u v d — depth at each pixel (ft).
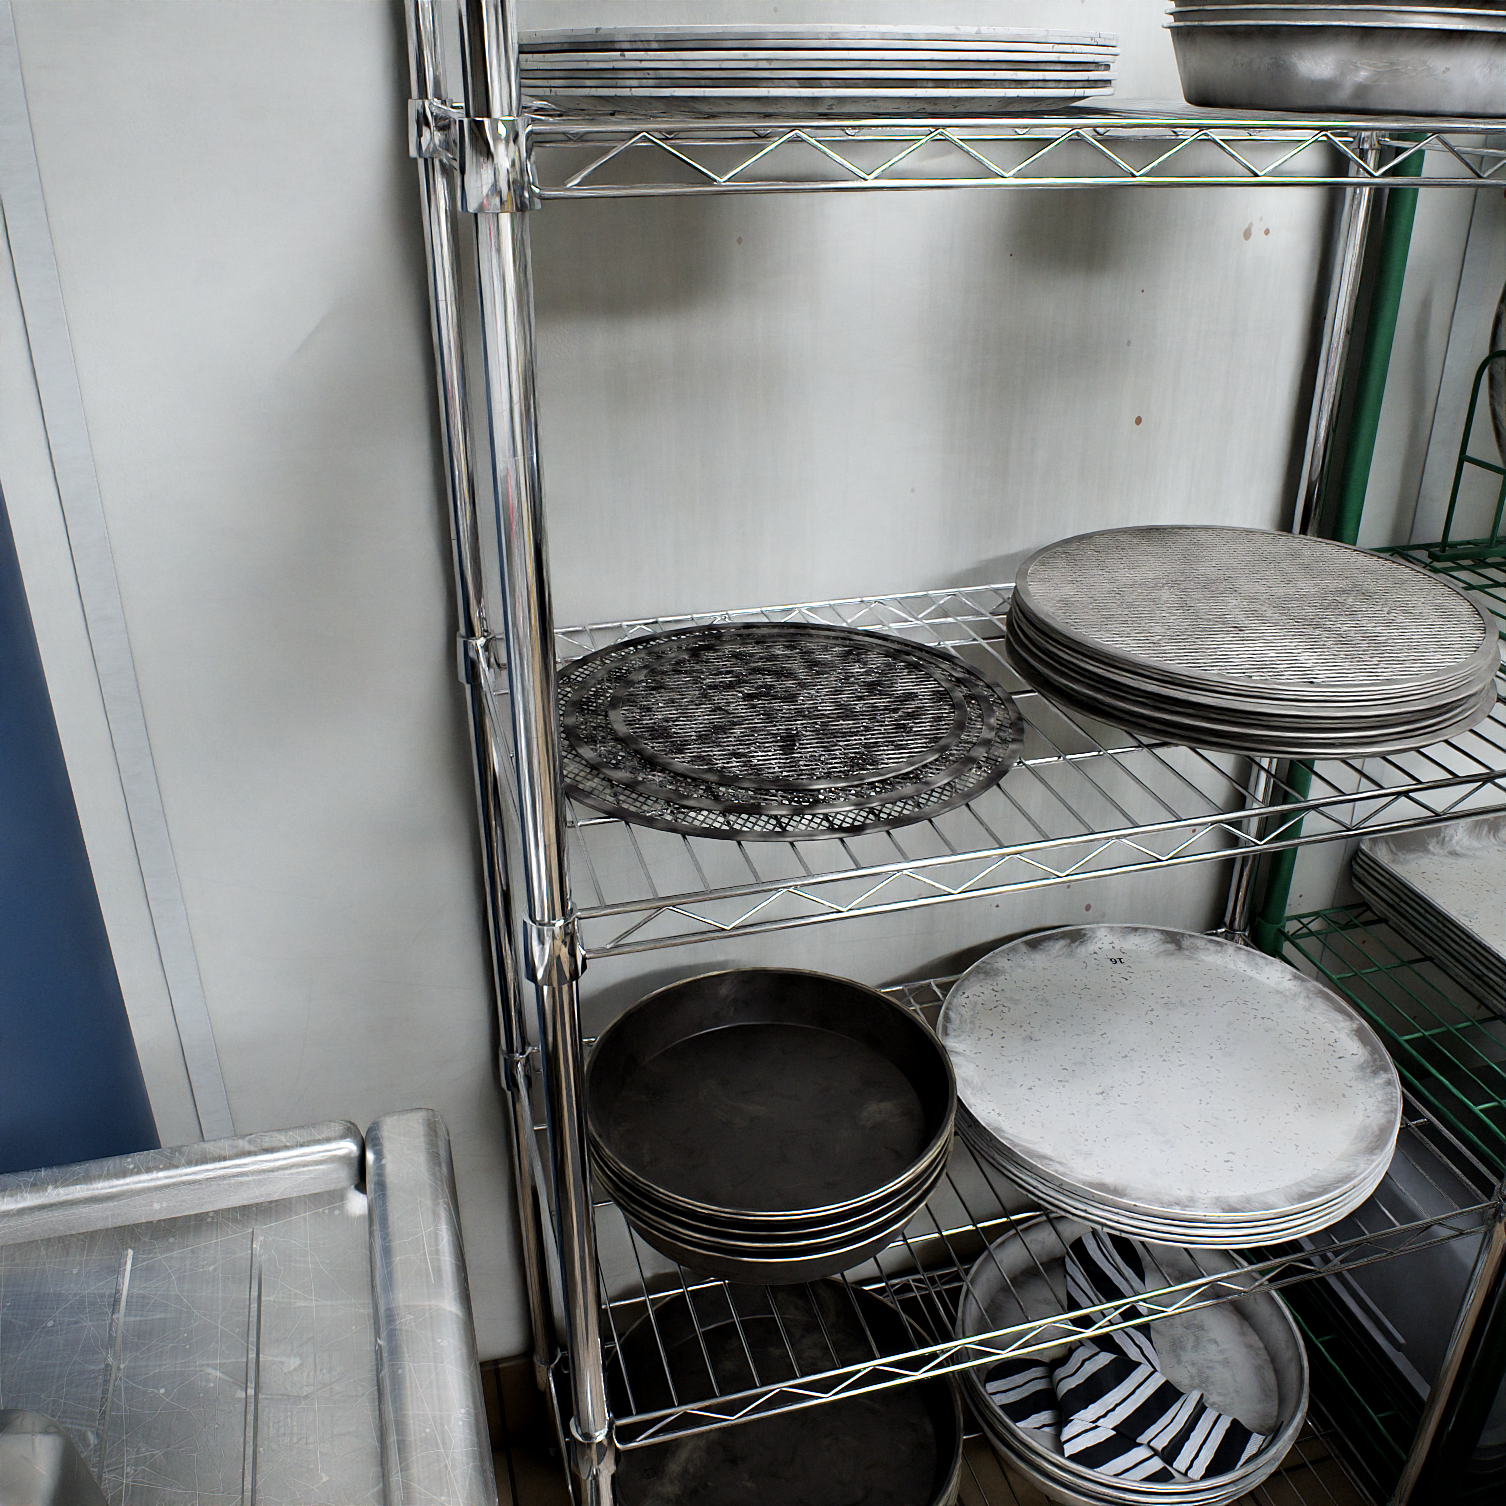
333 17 3.092
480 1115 4.508
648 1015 4.024
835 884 4.493
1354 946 5.280
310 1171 2.380
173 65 3.046
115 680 3.590
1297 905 5.101
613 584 3.858
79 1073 3.032
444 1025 4.323
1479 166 4.019
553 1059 2.602
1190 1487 4.142
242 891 3.949
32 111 3.008
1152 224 3.828
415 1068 4.363
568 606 3.850
